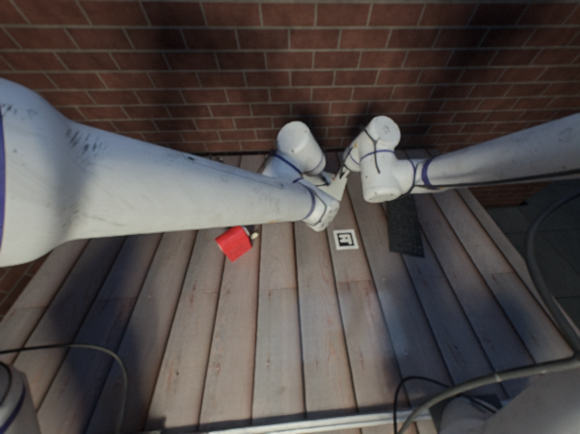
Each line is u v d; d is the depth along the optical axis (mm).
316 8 780
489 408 441
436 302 688
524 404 184
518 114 1223
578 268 1714
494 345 617
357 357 593
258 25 808
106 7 741
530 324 652
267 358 589
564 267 1717
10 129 93
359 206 933
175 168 174
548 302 162
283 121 1150
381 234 845
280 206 326
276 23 807
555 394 157
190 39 829
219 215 225
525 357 600
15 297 1136
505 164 316
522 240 1868
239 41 845
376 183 525
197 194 190
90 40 811
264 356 592
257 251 791
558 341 626
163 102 1021
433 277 739
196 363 580
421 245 806
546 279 1653
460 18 836
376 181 526
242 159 1121
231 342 611
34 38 796
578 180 2355
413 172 525
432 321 653
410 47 905
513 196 1957
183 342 610
